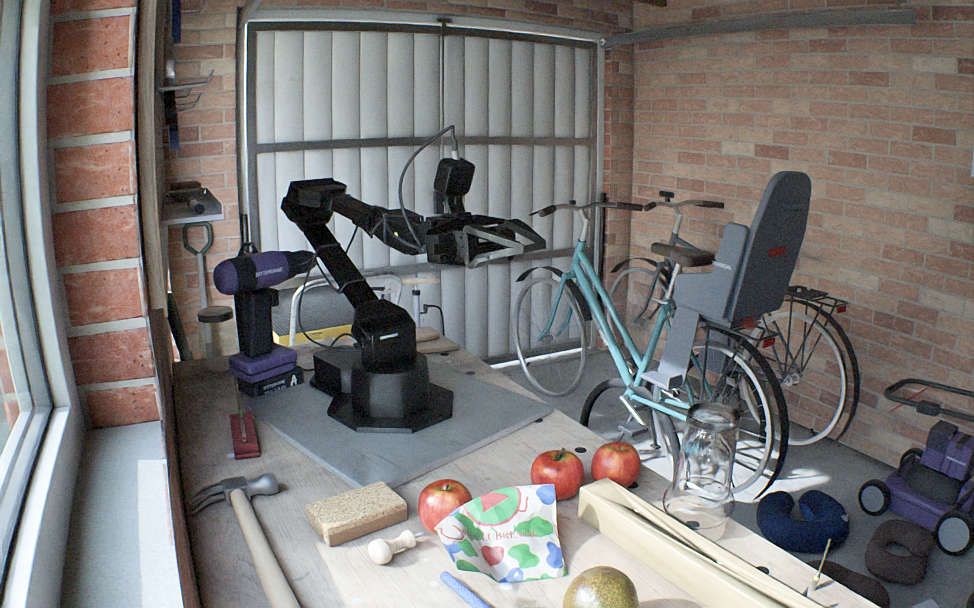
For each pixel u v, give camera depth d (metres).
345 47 2.869
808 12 2.425
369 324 1.005
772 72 2.702
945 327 2.052
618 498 0.705
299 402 1.044
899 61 2.063
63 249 0.614
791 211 1.809
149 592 0.409
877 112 2.221
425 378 1.004
